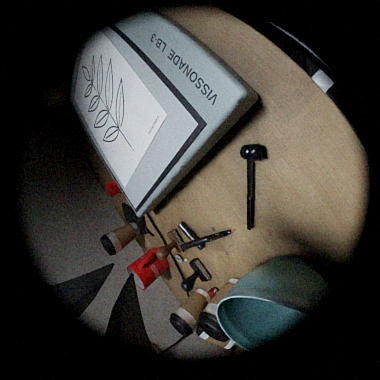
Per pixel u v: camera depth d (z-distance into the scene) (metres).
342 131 0.136
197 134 0.184
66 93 0.484
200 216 0.304
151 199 0.296
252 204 0.224
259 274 0.175
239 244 0.267
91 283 0.057
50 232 0.418
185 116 0.185
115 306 0.066
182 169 0.226
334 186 0.157
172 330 0.455
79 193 0.528
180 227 0.332
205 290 0.384
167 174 0.243
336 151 0.146
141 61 0.197
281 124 0.172
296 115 0.159
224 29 0.168
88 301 0.060
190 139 0.192
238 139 0.209
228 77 0.143
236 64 0.177
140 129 0.243
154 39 0.175
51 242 0.407
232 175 0.232
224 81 0.146
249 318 0.222
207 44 0.188
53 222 0.436
